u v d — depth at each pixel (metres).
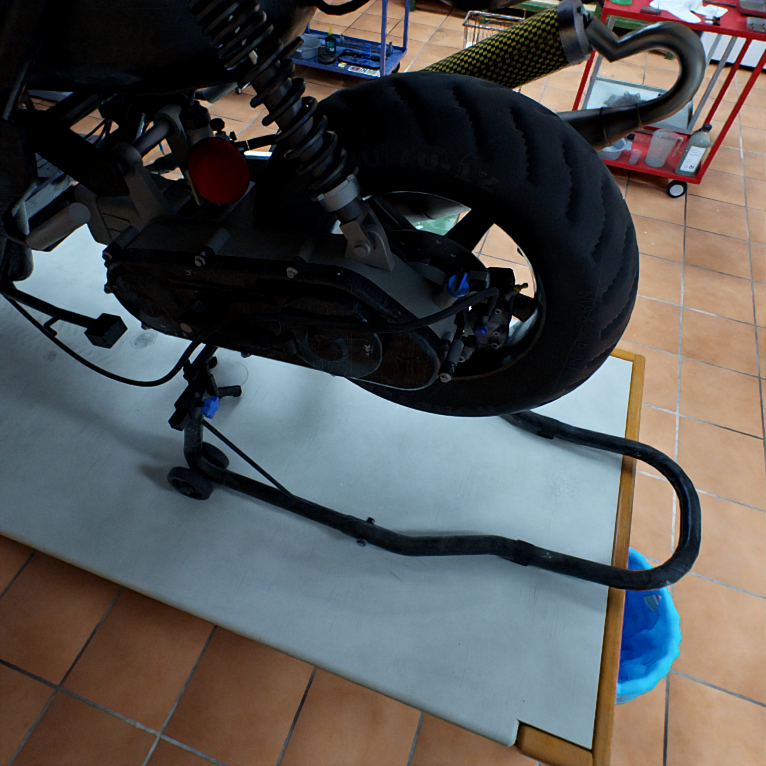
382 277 0.587
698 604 1.645
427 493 0.998
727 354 2.262
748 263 2.623
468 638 0.852
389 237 0.639
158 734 1.395
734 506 1.846
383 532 0.896
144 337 1.195
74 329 1.200
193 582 0.886
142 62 0.505
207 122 0.614
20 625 1.534
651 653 1.333
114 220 0.774
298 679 1.481
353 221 0.531
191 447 0.863
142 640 1.523
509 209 0.534
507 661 0.835
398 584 0.898
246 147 0.646
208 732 1.400
